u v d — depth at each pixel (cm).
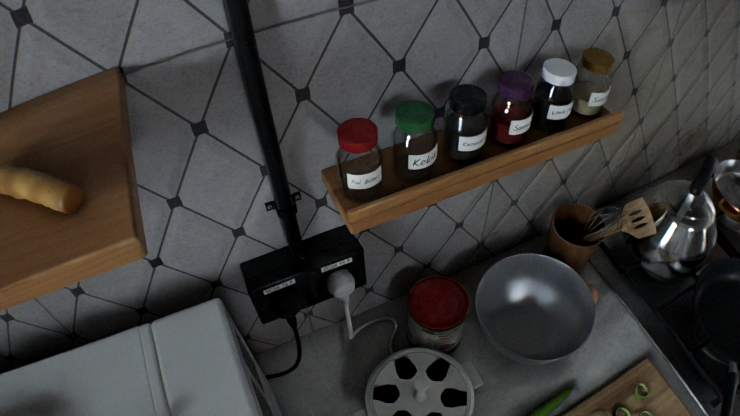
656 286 92.0
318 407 82.3
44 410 49.3
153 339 55.7
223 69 47.7
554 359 74.9
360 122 54.5
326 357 88.4
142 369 53.0
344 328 92.0
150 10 40.3
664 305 84.7
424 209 78.7
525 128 61.2
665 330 85.5
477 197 82.6
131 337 55.7
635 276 93.9
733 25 79.4
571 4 59.9
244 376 52.6
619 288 92.5
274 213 65.3
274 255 69.8
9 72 37.7
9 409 49.2
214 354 54.1
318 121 57.5
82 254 28.3
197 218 60.2
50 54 38.6
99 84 40.4
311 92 54.2
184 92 47.6
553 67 59.8
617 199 108.2
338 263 69.4
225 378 52.1
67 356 54.0
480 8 55.0
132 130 47.9
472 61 60.4
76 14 37.4
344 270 71.4
